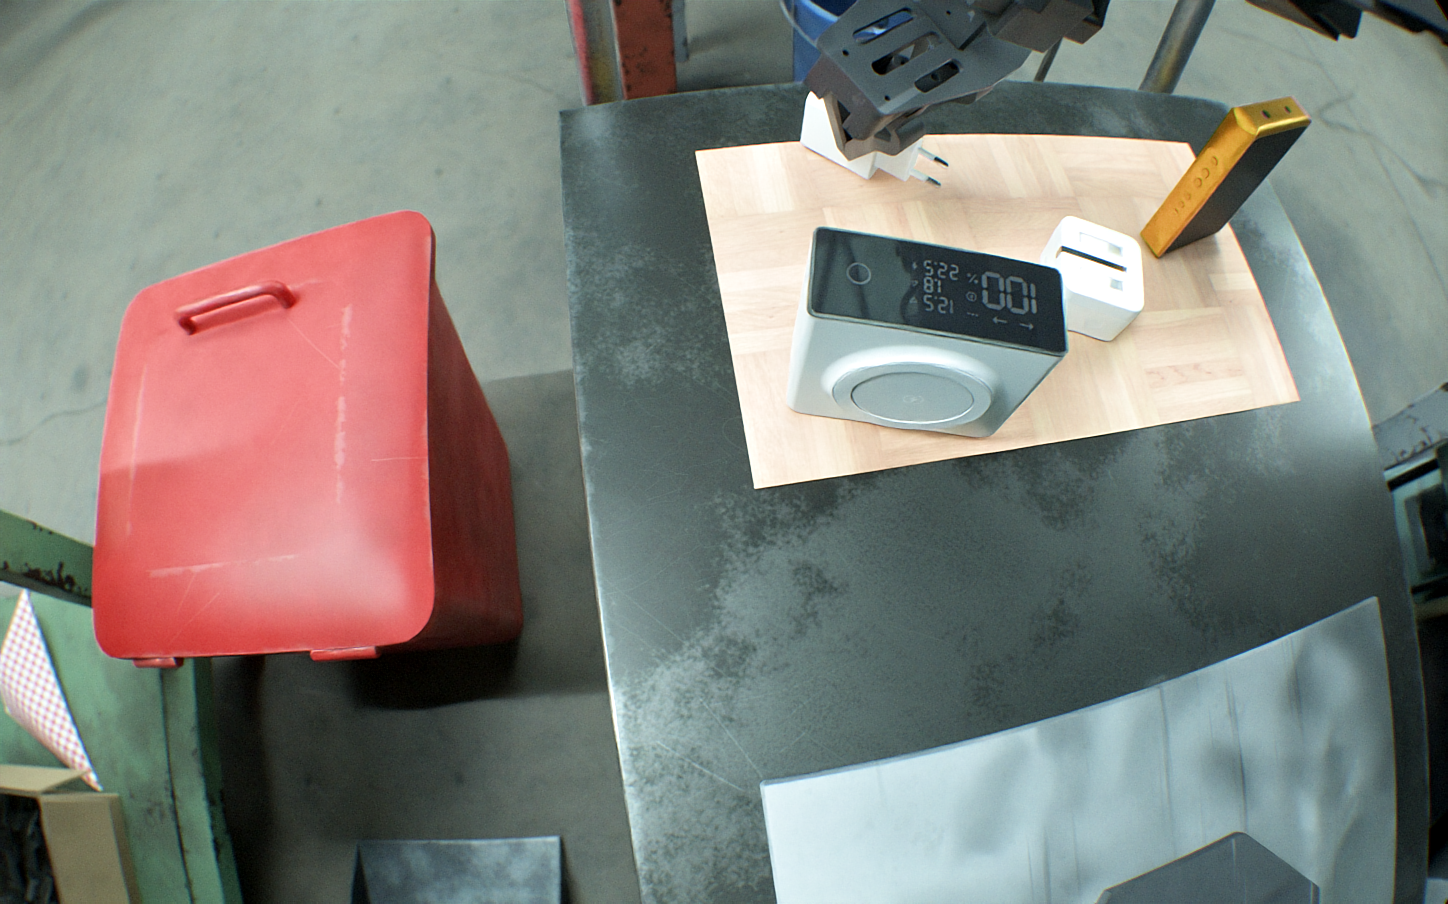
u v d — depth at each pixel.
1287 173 1.079
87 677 0.624
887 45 0.267
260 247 1.004
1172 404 0.358
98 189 1.077
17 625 0.588
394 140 1.061
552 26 1.138
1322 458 0.350
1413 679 0.304
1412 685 0.303
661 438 0.353
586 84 0.447
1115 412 0.356
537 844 0.755
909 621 0.327
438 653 0.824
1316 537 0.335
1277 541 0.335
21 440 0.908
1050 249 0.361
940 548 0.337
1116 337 0.370
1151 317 0.375
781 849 0.287
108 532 0.440
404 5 1.180
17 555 0.400
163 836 0.574
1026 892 0.277
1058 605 0.328
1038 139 0.413
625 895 0.741
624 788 0.305
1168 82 0.472
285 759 0.776
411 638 0.437
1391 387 0.939
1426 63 1.336
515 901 0.732
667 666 0.321
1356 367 0.949
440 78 1.104
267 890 0.719
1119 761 0.295
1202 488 0.345
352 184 1.035
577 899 0.738
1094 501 0.343
